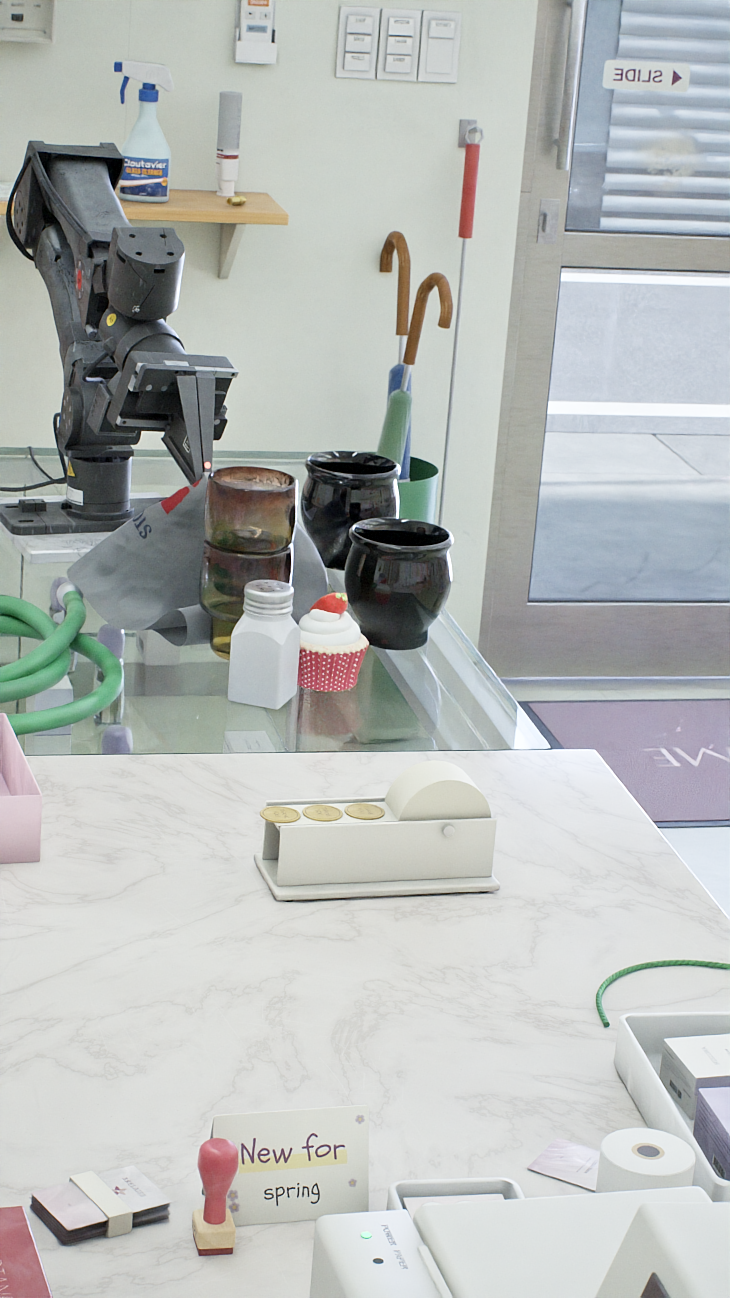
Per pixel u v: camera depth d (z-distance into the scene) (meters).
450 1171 1.475
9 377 4.555
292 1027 1.625
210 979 1.679
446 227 4.634
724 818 4.438
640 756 4.684
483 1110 1.544
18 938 1.714
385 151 4.566
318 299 4.628
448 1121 1.529
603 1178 1.390
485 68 4.555
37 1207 1.397
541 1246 1.183
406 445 4.607
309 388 4.679
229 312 4.601
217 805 1.950
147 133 4.321
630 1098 1.571
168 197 4.370
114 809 1.928
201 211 4.329
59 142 4.440
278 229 4.571
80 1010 1.625
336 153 4.548
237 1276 1.359
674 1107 1.492
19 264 4.494
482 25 4.529
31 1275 1.314
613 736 4.770
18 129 4.418
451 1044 1.619
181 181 4.506
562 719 4.834
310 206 4.569
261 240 4.571
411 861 1.822
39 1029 1.598
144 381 2.291
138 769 2.005
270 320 4.622
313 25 4.466
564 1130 1.529
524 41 4.554
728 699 5.012
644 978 1.727
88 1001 1.637
